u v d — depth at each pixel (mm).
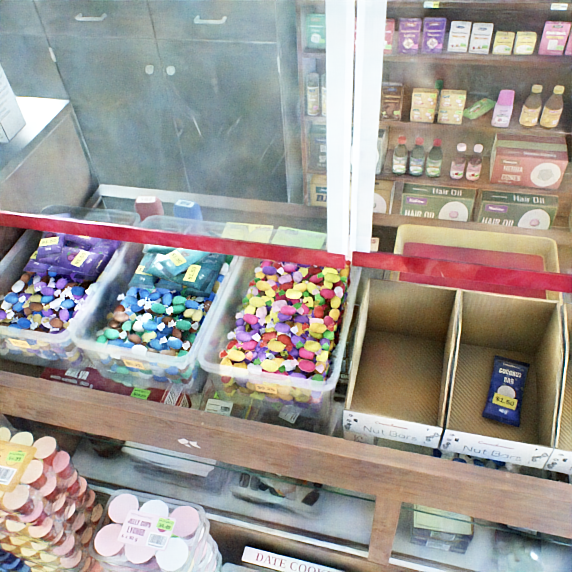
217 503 1221
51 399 931
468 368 895
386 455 803
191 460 1096
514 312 848
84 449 1336
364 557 1102
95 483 1254
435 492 814
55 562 1167
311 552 1143
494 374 868
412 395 870
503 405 828
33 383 941
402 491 839
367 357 926
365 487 861
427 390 874
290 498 1165
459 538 1064
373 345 941
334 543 1125
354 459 806
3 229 1035
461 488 785
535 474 1155
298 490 1202
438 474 778
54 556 1153
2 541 1154
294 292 916
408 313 909
